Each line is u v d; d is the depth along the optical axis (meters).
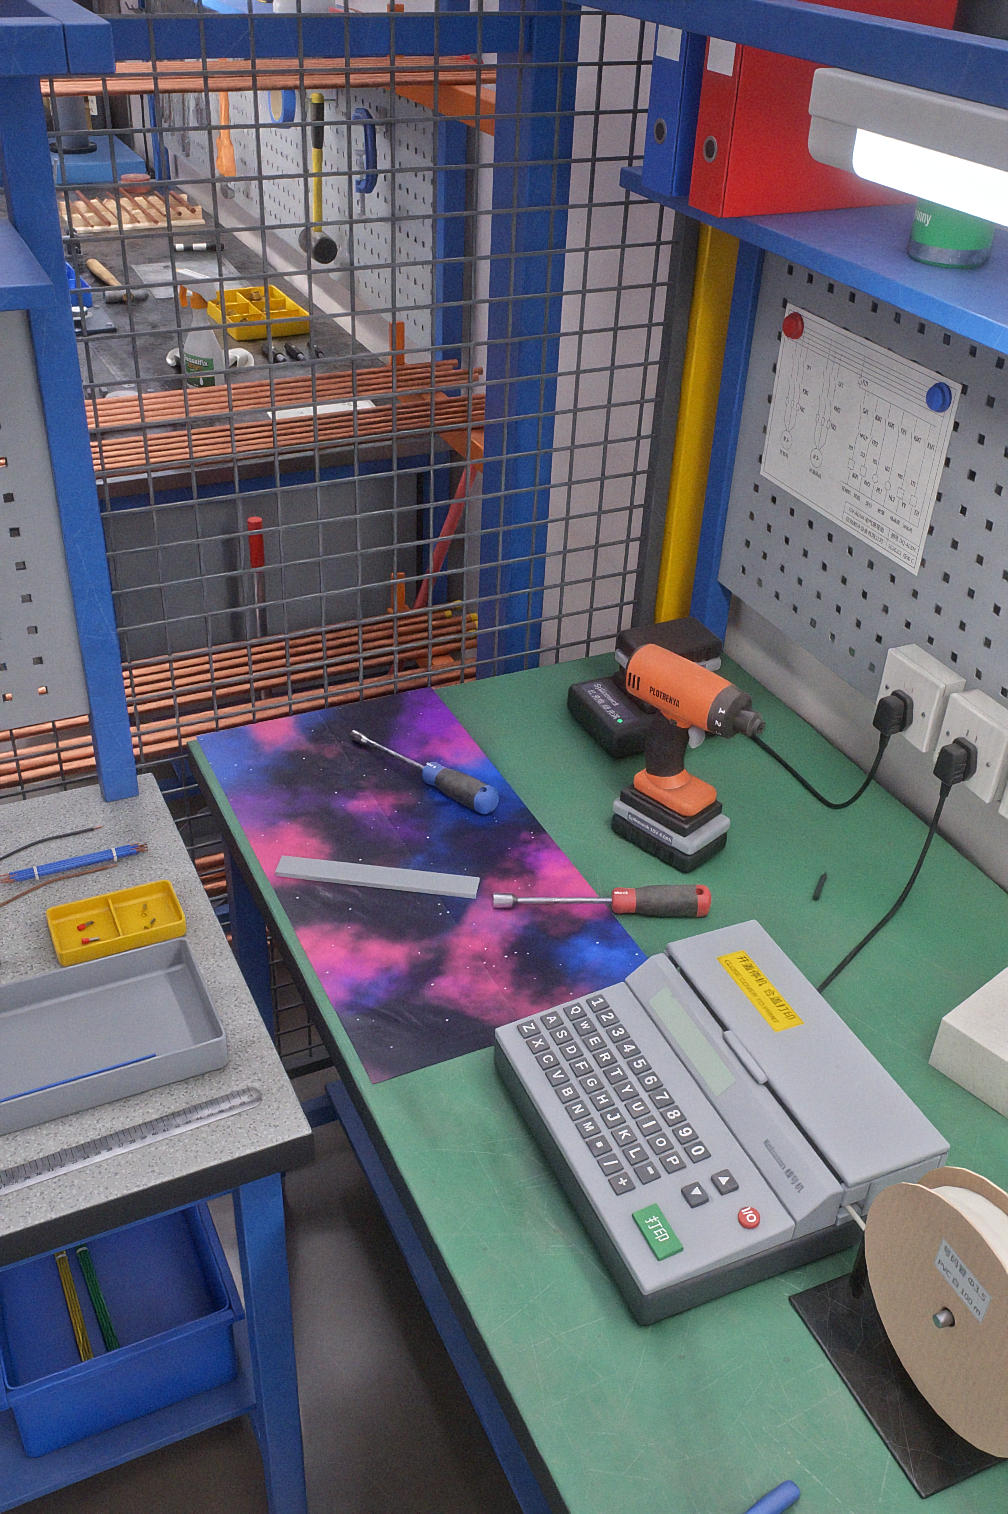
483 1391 1.671
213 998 1.329
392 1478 1.741
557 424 2.252
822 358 1.519
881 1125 1.080
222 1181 1.181
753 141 1.230
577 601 2.325
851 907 1.451
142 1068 1.209
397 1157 1.154
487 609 2.024
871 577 1.524
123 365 2.781
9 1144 1.174
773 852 1.524
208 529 2.496
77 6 0.915
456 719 1.724
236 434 1.932
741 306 1.617
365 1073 1.230
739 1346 1.022
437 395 2.113
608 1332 1.027
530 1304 1.044
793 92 1.221
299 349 2.910
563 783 1.619
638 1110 1.127
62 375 1.302
